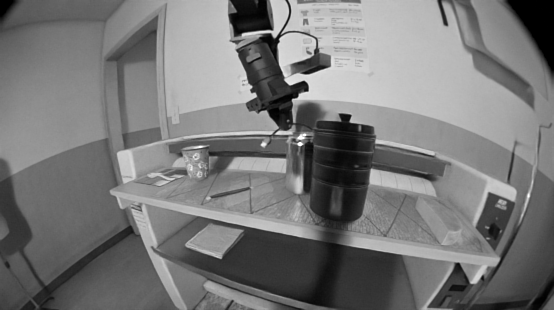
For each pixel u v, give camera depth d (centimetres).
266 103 24.8
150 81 170.3
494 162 36.1
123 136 162.5
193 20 63.9
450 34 22.2
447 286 29.3
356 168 22.9
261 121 81.8
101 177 148.0
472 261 15.8
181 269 92.4
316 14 46.8
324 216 28.2
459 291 27.6
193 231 87.2
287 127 31.3
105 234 160.8
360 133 20.6
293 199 35.7
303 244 75.7
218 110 87.1
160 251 69.3
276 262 66.7
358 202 25.7
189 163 46.2
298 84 26.2
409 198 35.2
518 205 30.0
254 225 30.3
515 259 35.4
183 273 94.2
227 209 32.7
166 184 49.2
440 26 22.9
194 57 76.3
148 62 155.2
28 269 68.9
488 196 17.8
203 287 113.8
